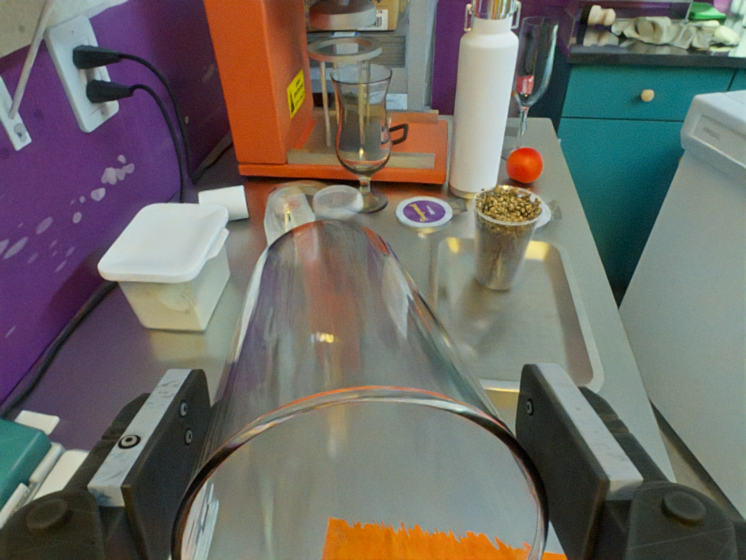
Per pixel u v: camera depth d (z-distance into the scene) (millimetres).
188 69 825
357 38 780
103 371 514
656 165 1481
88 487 73
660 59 1273
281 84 731
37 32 418
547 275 601
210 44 896
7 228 492
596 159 1499
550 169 809
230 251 668
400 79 1051
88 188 607
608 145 1465
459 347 519
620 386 476
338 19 682
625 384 477
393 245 664
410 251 653
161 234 533
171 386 98
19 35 487
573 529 81
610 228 1646
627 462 75
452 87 1972
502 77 627
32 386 497
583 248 644
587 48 1316
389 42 1080
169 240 524
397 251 654
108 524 71
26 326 526
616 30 1432
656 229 1278
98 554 60
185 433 95
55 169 550
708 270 1137
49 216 547
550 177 789
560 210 689
